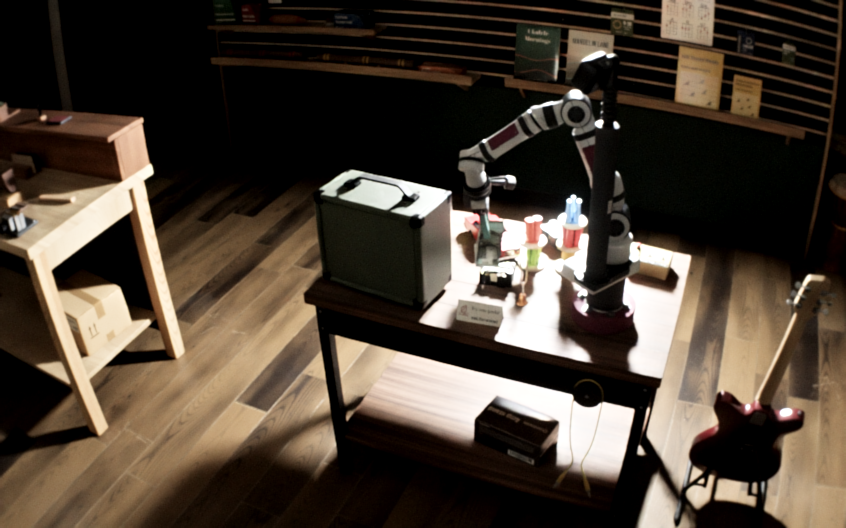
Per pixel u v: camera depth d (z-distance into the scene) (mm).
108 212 2504
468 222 2274
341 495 2377
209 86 6201
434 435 2351
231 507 2326
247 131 4669
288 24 3965
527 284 2056
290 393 2824
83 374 2481
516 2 3486
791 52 2922
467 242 2261
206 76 6479
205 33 6759
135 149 2506
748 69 3130
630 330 1856
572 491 2112
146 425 2664
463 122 3989
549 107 1627
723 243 3647
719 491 2265
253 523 2268
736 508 2186
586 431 2327
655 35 3265
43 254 2207
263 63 4134
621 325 1835
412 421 2411
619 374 1738
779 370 1809
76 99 5469
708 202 3596
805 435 2426
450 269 2029
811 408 2547
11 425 2615
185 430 2646
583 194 3899
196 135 5197
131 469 2459
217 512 2304
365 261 1968
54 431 2608
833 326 2979
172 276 3574
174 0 6466
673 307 1930
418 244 1837
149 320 2890
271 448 2570
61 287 2765
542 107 1635
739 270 3423
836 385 2638
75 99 5457
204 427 2662
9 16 4411
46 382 2868
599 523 2214
